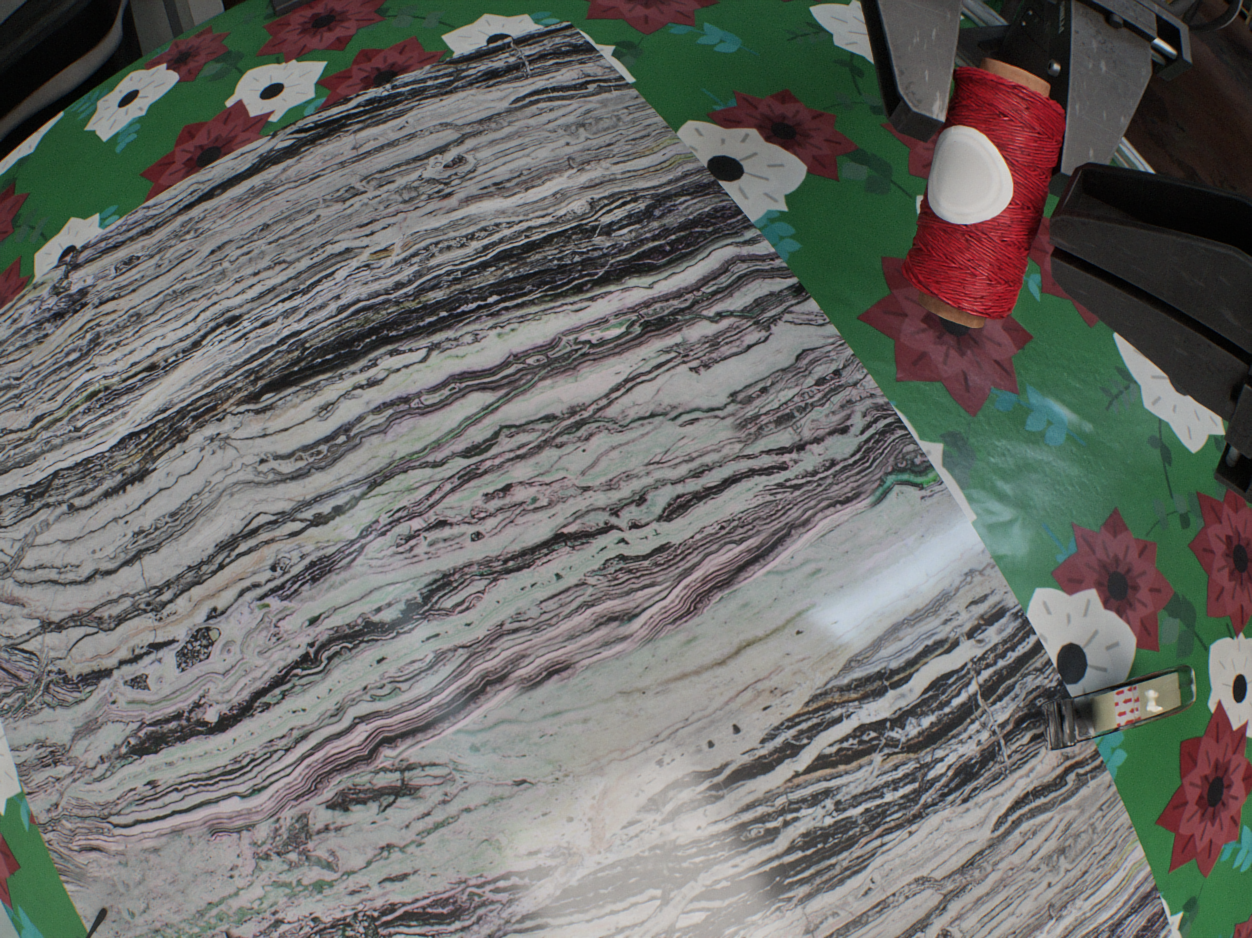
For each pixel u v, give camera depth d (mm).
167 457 389
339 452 399
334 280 436
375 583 376
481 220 458
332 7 541
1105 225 168
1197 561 418
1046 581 405
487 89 502
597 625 378
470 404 414
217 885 310
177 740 335
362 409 408
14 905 268
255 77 505
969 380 447
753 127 506
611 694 367
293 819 330
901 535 407
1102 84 187
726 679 374
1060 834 351
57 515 369
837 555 400
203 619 360
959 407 439
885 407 433
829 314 453
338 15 536
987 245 204
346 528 385
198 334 417
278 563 375
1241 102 2345
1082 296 202
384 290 435
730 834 347
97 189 459
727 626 383
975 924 332
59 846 297
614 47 529
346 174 466
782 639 383
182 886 306
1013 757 367
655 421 418
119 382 402
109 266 432
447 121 488
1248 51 2820
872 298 461
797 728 367
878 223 484
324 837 328
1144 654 393
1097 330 474
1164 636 398
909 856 346
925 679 380
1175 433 452
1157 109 2059
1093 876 341
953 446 429
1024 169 190
